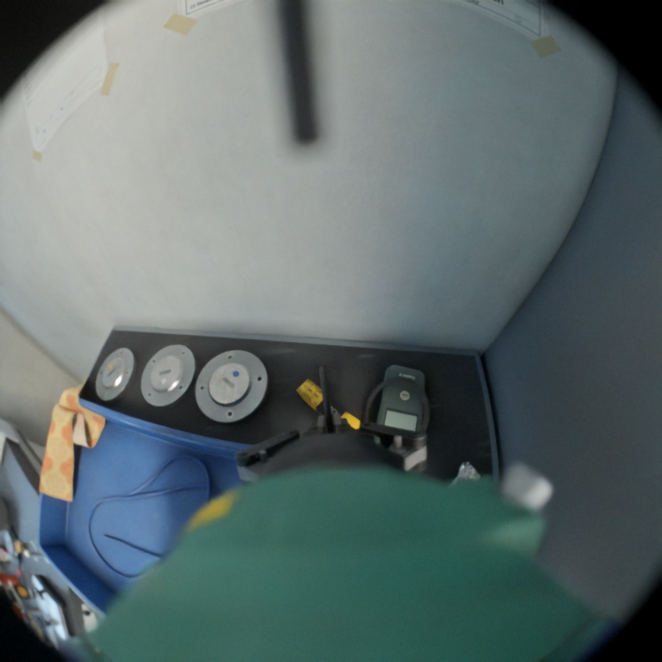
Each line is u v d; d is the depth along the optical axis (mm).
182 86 84
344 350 344
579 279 139
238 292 301
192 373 312
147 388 296
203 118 116
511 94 66
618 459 70
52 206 138
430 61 68
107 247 226
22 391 609
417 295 274
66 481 166
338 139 139
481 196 156
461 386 305
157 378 302
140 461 233
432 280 251
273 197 189
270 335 367
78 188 135
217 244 236
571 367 155
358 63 81
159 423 278
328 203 191
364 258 240
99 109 66
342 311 315
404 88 94
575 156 78
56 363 956
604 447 91
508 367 276
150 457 238
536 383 211
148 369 315
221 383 299
